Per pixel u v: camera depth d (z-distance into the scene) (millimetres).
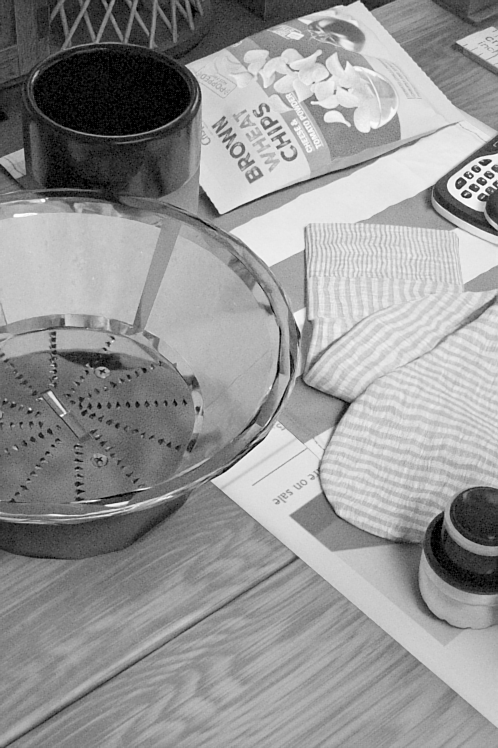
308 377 627
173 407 589
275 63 740
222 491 591
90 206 613
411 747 508
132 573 558
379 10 882
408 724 515
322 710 517
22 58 2052
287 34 755
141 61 659
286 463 604
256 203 732
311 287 680
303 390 635
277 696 521
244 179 716
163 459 568
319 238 707
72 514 485
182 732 508
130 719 511
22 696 515
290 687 524
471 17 873
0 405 585
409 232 713
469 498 521
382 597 555
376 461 598
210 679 524
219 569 562
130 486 557
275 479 597
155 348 613
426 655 537
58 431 576
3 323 613
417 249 704
